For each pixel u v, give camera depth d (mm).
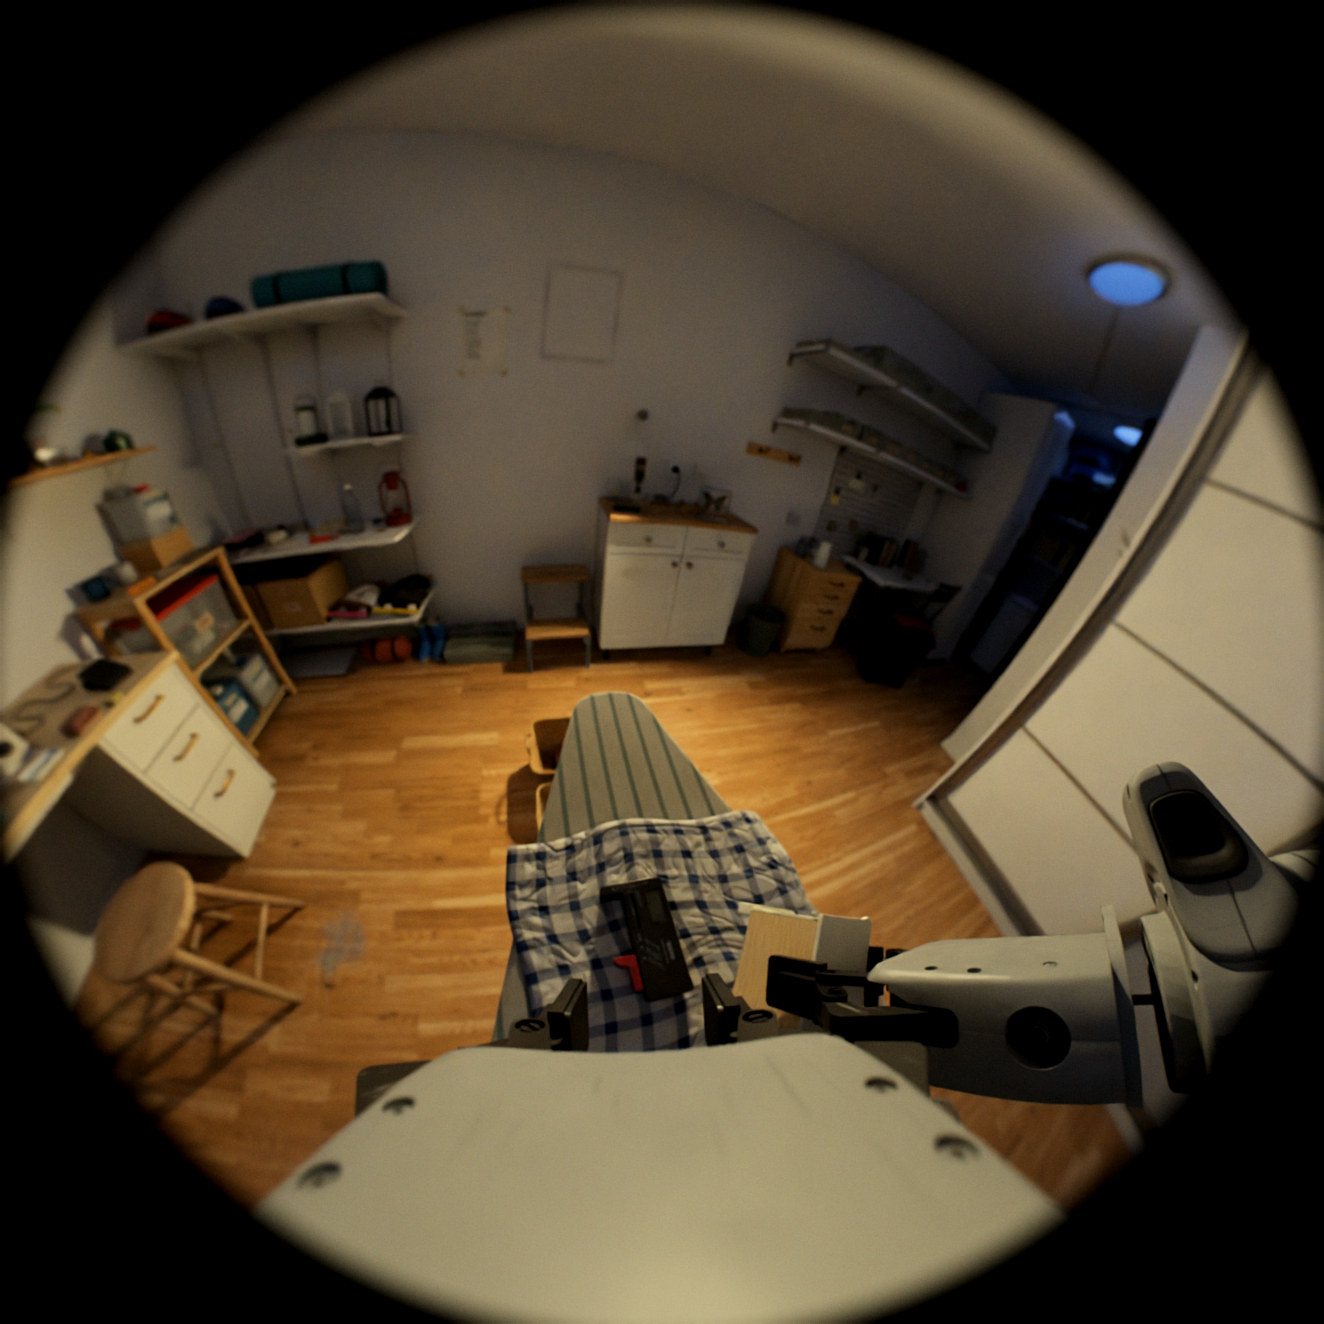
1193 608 431
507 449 1409
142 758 420
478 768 1308
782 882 327
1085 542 1420
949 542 2198
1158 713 537
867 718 1937
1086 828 721
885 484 2036
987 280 784
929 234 692
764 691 1990
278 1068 369
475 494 1501
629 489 1719
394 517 1267
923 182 470
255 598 1073
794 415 1485
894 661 2114
